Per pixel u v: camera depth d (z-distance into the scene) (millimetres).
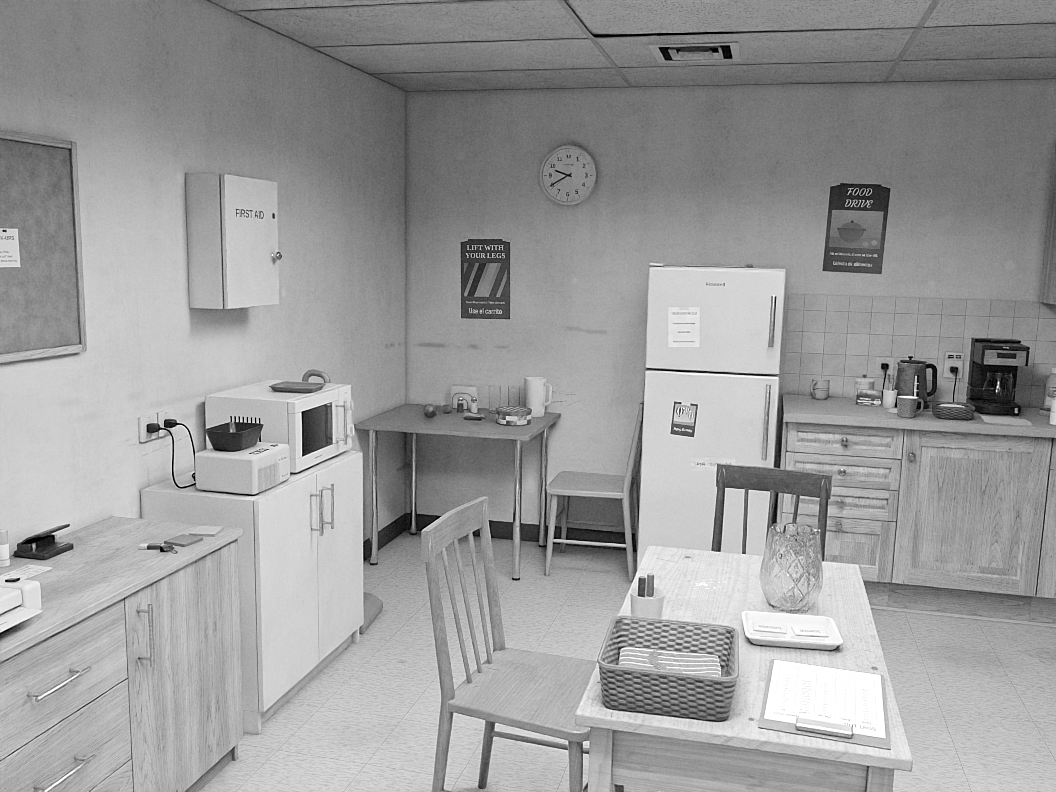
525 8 3343
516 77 4653
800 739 1715
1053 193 4393
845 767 1723
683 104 4796
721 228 4840
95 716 2300
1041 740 3229
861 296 4720
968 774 3004
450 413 5087
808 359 4825
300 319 4125
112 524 2902
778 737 1720
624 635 2032
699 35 3676
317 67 4141
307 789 2839
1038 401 4596
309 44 4012
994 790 2916
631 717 1782
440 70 4524
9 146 2491
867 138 4614
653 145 4861
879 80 4531
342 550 3658
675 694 1771
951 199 4564
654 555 2750
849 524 4332
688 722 1768
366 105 4651
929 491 4229
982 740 3220
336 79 4323
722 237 4845
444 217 5182
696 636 2002
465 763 3003
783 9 3291
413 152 5171
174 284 3240
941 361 4674
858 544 4337
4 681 2012
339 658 3753
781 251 4786
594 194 4969
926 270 4637
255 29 3640
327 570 3539
